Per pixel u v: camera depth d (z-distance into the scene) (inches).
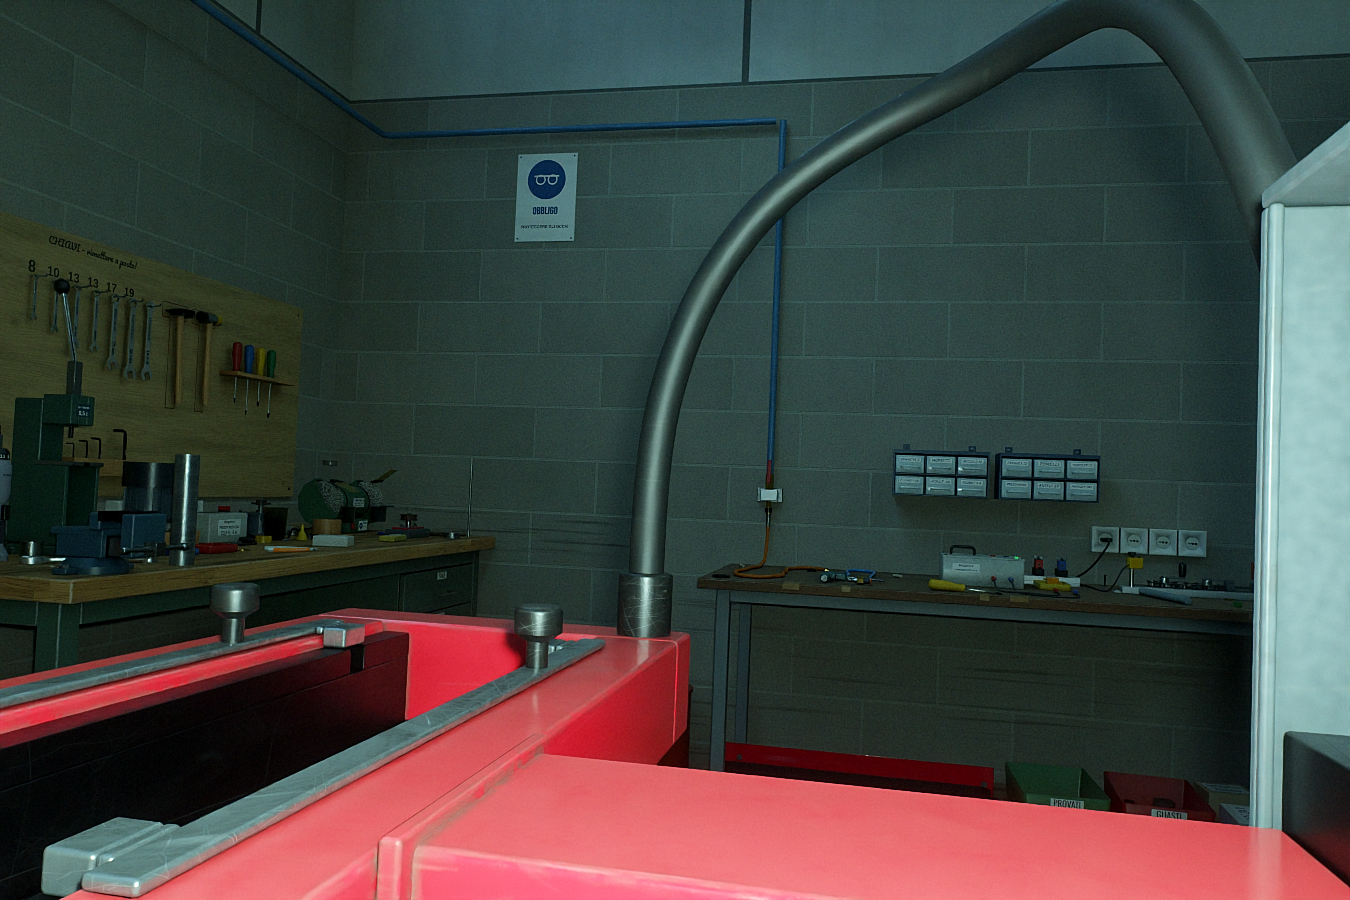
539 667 17.20
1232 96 13.55
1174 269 129.59
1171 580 128.03
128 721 14.69
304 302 145.87
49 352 100.94
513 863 8.95
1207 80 13.89
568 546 145.44
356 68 156.26
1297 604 11.05
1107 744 128.79
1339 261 11.11
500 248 149.76
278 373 139.03
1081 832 10.31
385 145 154.60
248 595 18.46
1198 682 126.84
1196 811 107.24
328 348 152.53
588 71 148.02
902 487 128.76
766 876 8.78
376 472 152.48
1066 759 129.76
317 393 149.98
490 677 22.95
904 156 137.61
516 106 150.22
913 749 133.89
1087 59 133.03
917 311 136.31
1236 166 13.29
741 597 115.27
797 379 139.40
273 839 9.18
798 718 137.31
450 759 12.03
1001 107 135.13
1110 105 132.16
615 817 10.18
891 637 135.14
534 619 16.99
